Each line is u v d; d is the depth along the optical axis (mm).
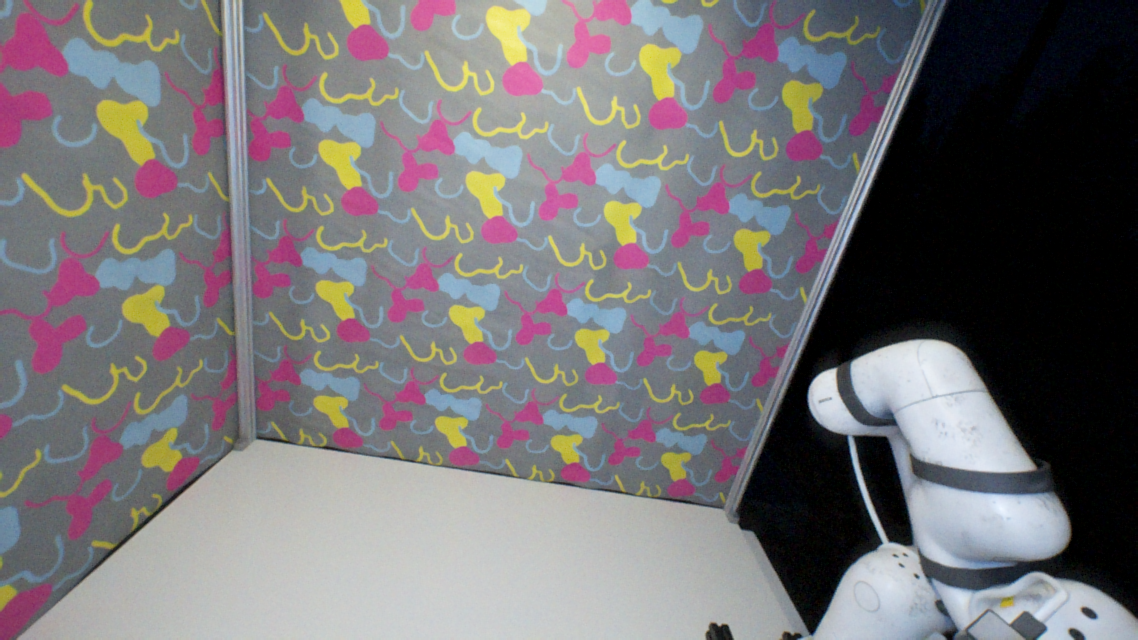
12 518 462
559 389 840
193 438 719
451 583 656
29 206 429
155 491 661
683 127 694
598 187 720
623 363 826
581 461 902
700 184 725
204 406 727
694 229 751
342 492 776
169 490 690
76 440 521
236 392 801
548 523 806
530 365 826
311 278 756
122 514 608
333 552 664
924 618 414
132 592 556
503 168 707
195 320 673
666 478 922
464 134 689
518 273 765
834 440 3344
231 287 737
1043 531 337
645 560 772
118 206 520
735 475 921
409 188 713
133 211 540
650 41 651
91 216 491
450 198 722
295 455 836
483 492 846
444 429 864
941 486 390
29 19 403
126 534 622
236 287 734
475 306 783
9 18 388
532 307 787
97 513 568
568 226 742
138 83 516
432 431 865
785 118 693
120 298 545
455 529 751
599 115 686
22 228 426
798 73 673
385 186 709
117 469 587
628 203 732
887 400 451
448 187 716
